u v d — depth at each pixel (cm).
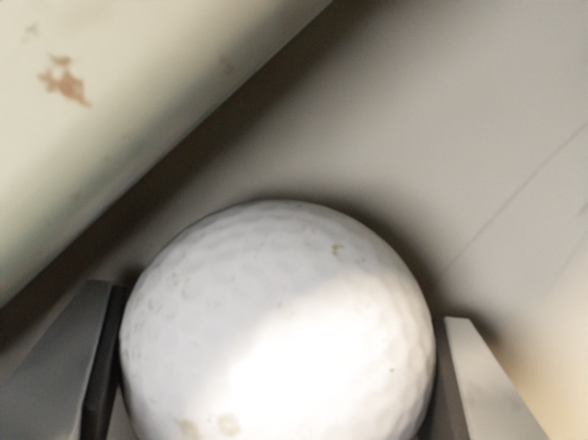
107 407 17.8
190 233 17.7
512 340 20.9
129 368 17.4
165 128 13.0
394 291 17.2
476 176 20.6
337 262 16.9
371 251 17.4
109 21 12.5
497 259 20.7
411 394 17.2
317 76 20.4
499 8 20.4
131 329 17.4
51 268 20.4
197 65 12.7
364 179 20.5
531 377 20.9
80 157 12.7
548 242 20.8
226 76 13.1
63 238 13.4
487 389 17.6
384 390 16.8
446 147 20.6
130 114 12.7
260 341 16.3
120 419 20.7
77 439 16.1
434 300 20.8
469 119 20.5
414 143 20.5
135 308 17.5
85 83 12.5
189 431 16.7
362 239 17.5
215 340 16.5
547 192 20.7
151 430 17.2
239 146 20.4
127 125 12.7
